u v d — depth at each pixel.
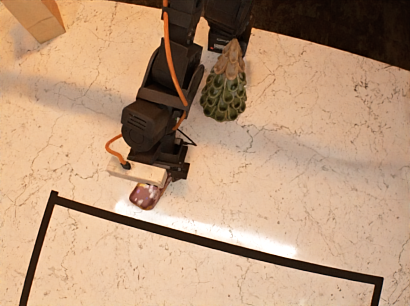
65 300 0.514
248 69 0.640
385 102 0.618
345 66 0.642
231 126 0.604
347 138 0.596
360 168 0.578
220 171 0.579
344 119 0.607
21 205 0.563
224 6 0.474
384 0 1.690
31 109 0.619
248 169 0.580
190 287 0.522
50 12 0.593
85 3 0.696
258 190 0.569
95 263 0.533
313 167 0.580
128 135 0.400
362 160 0.583
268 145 0.593
